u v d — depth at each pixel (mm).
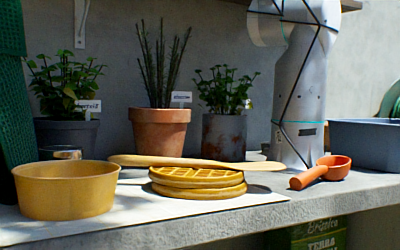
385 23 1641
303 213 708
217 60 1208
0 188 628
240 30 1245
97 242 504
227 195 662
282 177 874
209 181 652
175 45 912
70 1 960
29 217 537
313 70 909
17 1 587
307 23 889
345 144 1056
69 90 756
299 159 921
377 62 1638
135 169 912
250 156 1169
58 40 953
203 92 1102
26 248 458
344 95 1546
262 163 764
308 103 915
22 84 601
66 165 652
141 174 858
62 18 953
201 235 591
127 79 1056
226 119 1027
